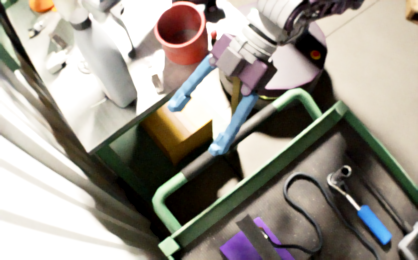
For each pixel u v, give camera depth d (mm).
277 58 1543
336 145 747
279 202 710
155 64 805
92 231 548
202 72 585
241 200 716
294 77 1508
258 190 720
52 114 921
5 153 386
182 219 1574
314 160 738
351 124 765
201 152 1489
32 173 447
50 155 585
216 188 1618
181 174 720
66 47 835
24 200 370
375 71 1809
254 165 1650
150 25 846
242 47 514
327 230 686
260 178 730
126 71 669
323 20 1932
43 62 823
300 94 778
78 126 759
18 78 727
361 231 682
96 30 584
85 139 748
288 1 471
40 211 380
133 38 834
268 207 707
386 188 710
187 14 779
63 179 637
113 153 850
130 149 1502
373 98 1752
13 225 297
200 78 595
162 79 791
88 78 800
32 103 813
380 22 1931
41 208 410
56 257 346
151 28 842
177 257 679
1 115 424
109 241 611
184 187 1624
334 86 1780
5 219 284
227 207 712
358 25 1920
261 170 712
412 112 1720
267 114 756
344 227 687
